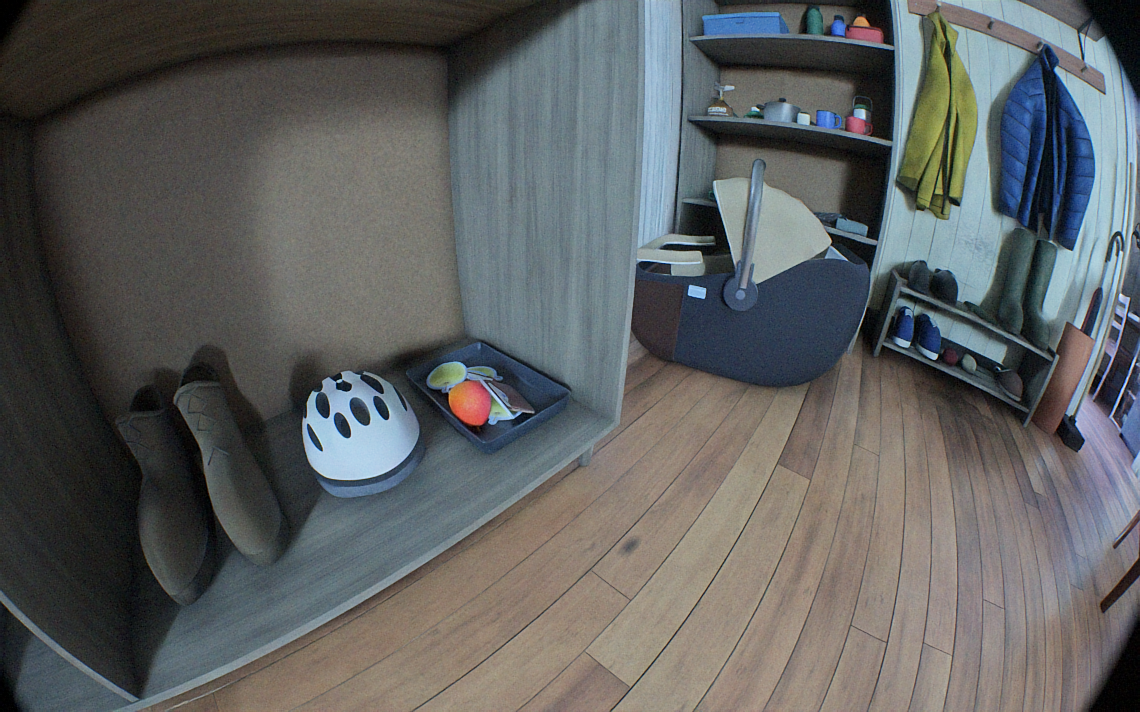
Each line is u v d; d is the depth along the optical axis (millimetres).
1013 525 349
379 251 688
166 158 315
